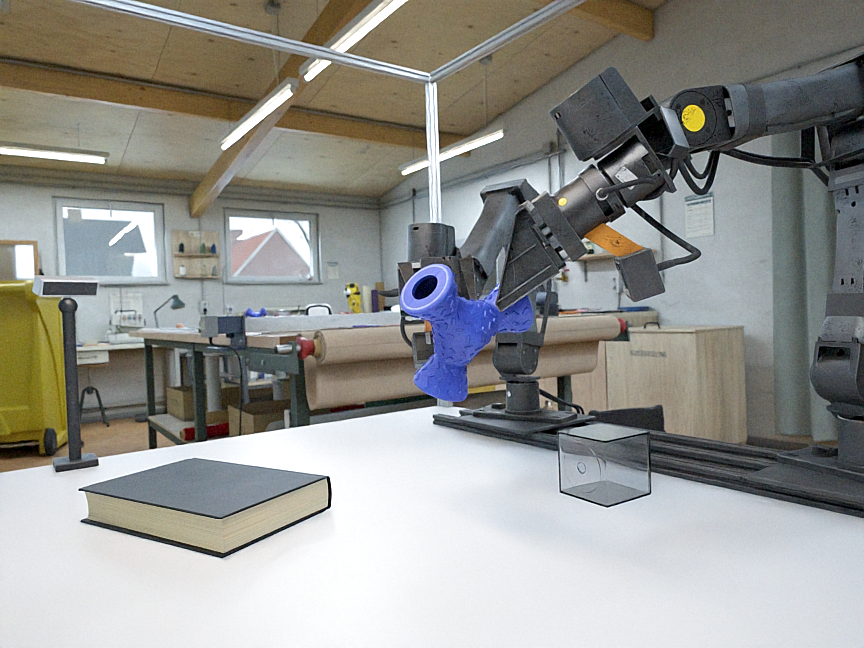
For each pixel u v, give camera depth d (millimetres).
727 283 4096
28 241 5539
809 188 3499
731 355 3817
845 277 679
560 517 663
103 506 694
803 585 486
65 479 906
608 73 574
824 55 3543
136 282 6141
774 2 3776
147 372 4436
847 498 623
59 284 962
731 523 626
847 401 671
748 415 4016
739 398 3868
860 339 648
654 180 579
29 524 707
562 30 4566
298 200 7197
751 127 611
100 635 449
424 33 4374
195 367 3279
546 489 766
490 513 685
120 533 665
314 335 1947
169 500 642
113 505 683
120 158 5736
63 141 5266
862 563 521
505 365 1098
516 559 557
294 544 614
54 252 5844
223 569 559
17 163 5564
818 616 438
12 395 4376
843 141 688
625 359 4006
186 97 4680
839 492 630
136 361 6181
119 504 676
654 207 4530
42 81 4143
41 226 5722
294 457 992
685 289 4351
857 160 713
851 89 639
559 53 4888
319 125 5316
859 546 557
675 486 758
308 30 3851
